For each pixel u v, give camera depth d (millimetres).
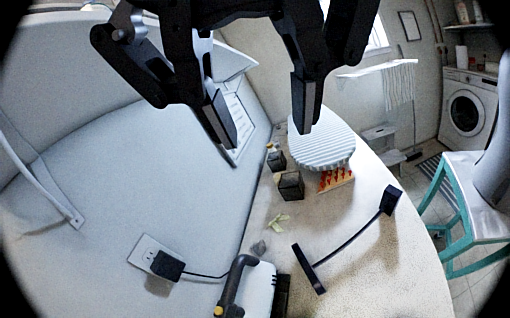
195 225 288
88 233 79
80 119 90
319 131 541
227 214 406
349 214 293
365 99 926
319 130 548
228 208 421
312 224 334
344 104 1020
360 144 479
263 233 390
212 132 76
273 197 512
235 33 852
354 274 165
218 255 307
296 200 442
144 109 242
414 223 149
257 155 770
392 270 117
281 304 174
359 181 353
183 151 330
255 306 145
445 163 176
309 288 190
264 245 331
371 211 257
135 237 153
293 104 79
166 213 234
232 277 164
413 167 810
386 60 642
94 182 117
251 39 871
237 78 868
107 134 154
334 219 308
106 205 127
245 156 639
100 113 133
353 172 396
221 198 408
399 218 188
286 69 979
